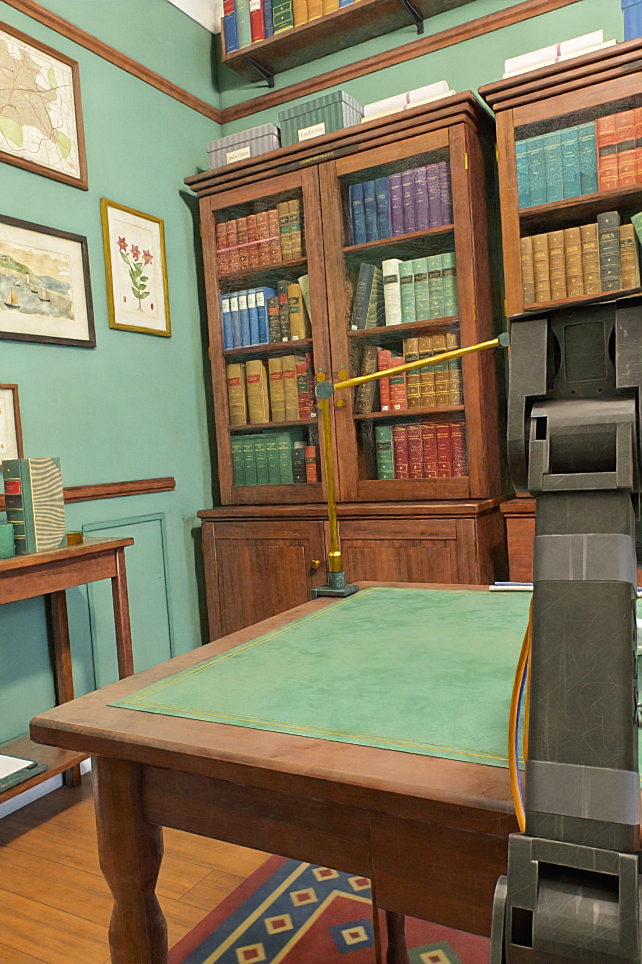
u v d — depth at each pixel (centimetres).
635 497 45.7
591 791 37.0
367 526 255.6
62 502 210.7
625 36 220.4
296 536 270.2
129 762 80.0
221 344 298.2
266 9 292.5
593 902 35.3
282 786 64.1
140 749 72.2
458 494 253.0
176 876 183.9
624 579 40.1
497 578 256.3
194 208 312.9
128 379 275.6
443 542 242.9
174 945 157.8
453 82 278.2
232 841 75.1
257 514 277.2
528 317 47.9
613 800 36.5
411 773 60.6
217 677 90.1
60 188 251.1
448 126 246.4
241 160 281.9
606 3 250.6
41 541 202.9
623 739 37.4
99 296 264.6
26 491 198.8
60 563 203.9
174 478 295.8
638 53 214.0
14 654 228.9
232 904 170.5
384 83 291.7
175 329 299.6
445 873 61.4
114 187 272.9
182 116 308.2
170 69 302.6
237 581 285.1
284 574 274.2
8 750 215.3
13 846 203.9
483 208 257.6
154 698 83.8
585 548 41.4
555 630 40.6
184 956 153.7
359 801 60.4
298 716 75.1
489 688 79.6
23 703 231.1
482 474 248.3
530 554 228.6
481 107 246.3
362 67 293.8
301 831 70.8
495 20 267.1
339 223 267.7
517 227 236.7
